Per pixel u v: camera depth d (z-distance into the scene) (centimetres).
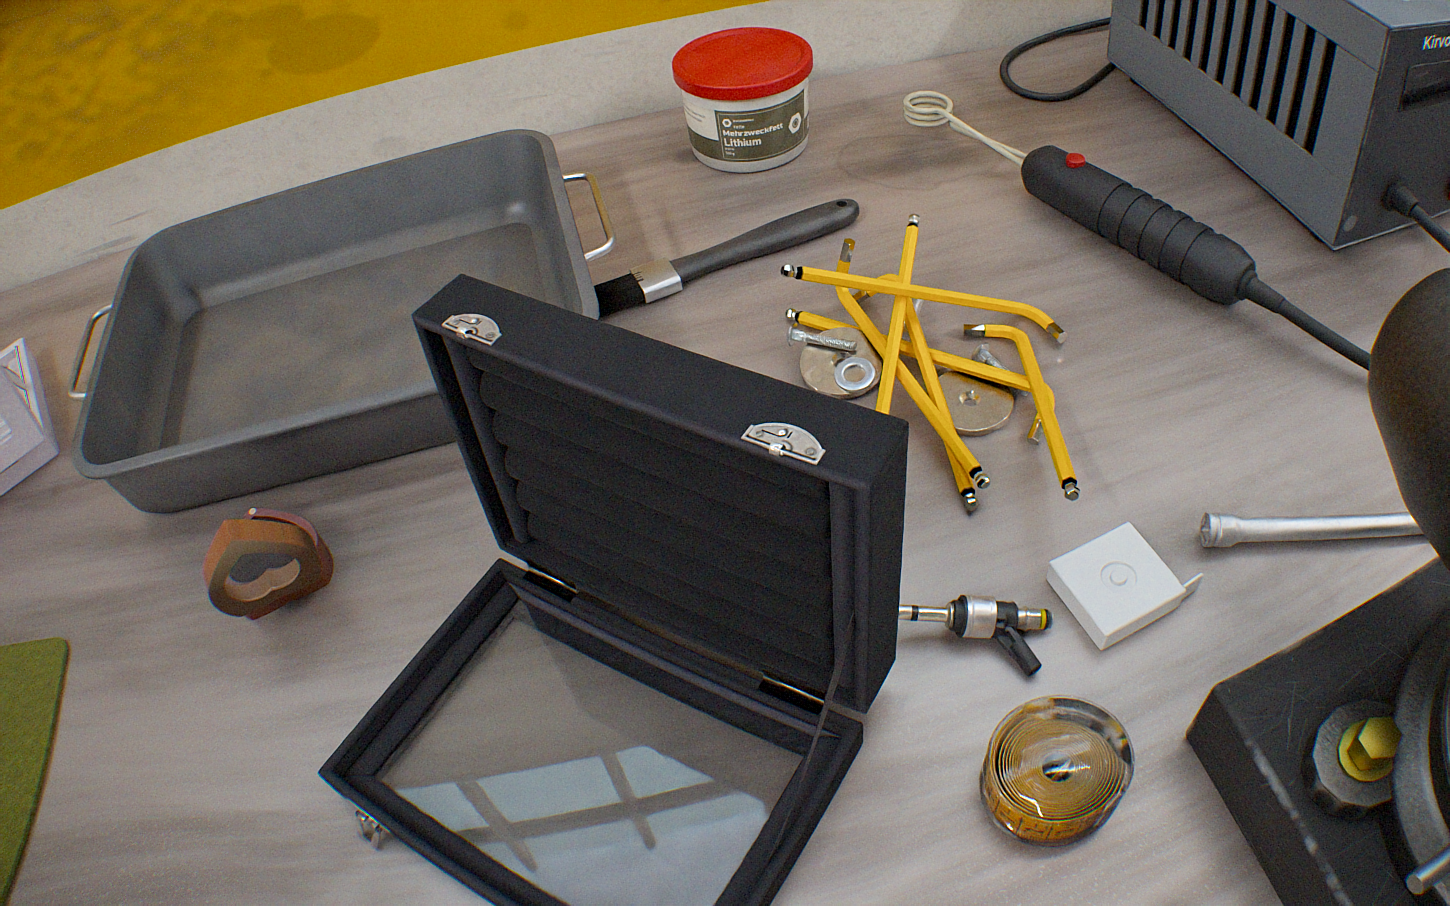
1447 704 28.8
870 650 35.7
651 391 33.2
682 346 60.8
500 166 71.2
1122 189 64.9
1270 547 45.9
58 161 67.5
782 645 39.3
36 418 51.2
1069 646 42.8
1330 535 44.9
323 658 43.0
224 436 46.6
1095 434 53.2
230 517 50.1
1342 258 64.3
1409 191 60.6
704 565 39.2
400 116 78.5
